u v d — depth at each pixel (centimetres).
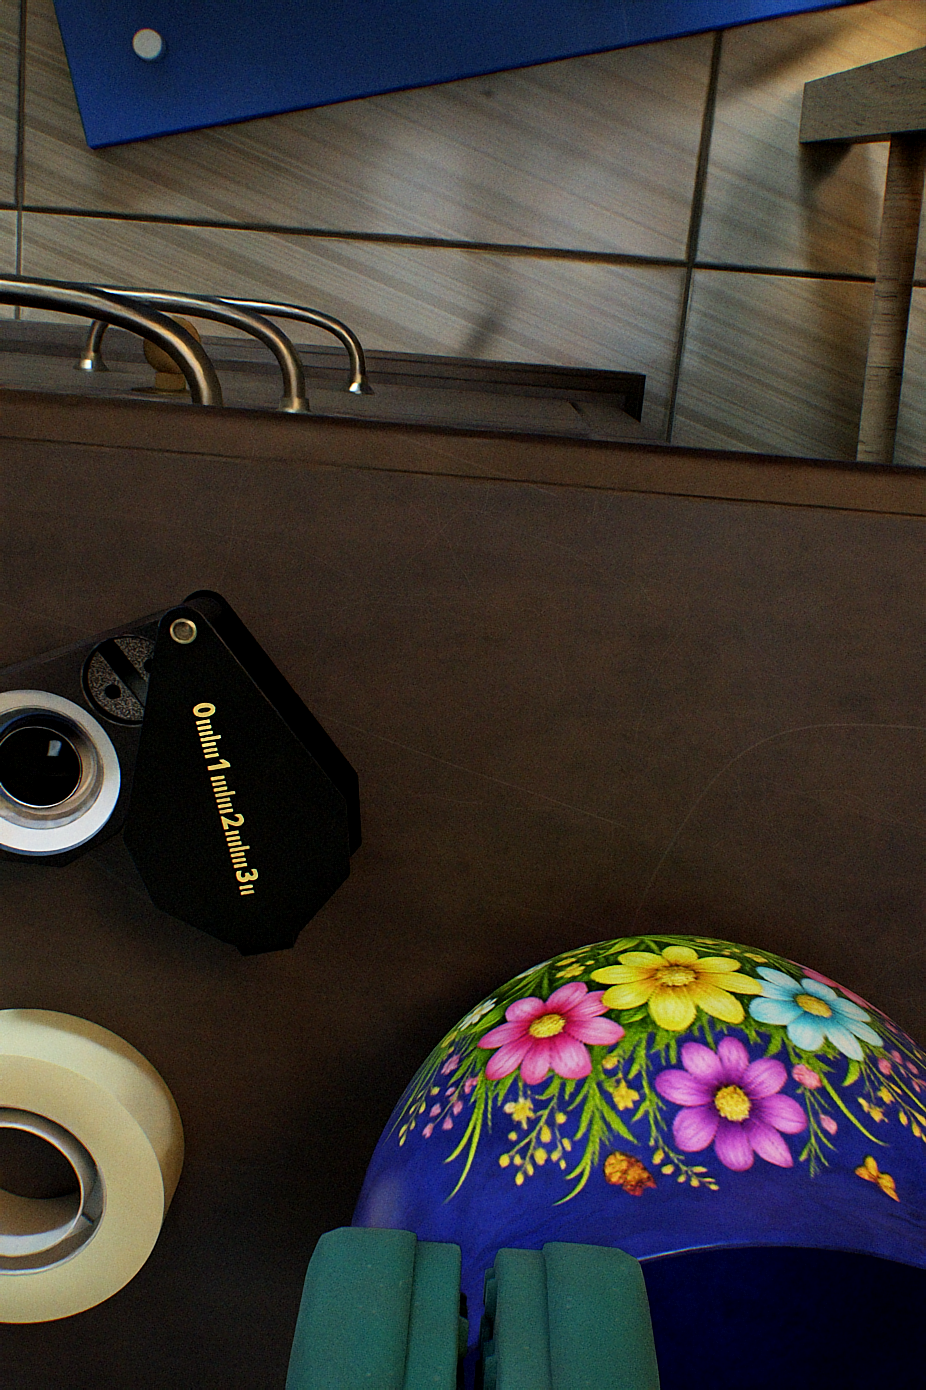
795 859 28.5
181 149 97.0
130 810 26.8
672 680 27.7
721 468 27.3
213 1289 31.0
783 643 27.5
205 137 96.8
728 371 99.5
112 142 95.7
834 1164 19.3
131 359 93.3
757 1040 21.2
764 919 28.8
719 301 98.5
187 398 58.8
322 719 28.1
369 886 28.8
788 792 28.2
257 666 27.7
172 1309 31.1
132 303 37.1
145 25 94.0
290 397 53.6
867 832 28.3
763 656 27.6
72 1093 27.9
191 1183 30.4
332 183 97.3
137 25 94.0
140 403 27.7
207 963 29.3
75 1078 27.8
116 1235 28.6
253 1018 29.5
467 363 94.6
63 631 27.8
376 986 29.3
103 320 37.2
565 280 98.4
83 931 29.2
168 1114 29.4
